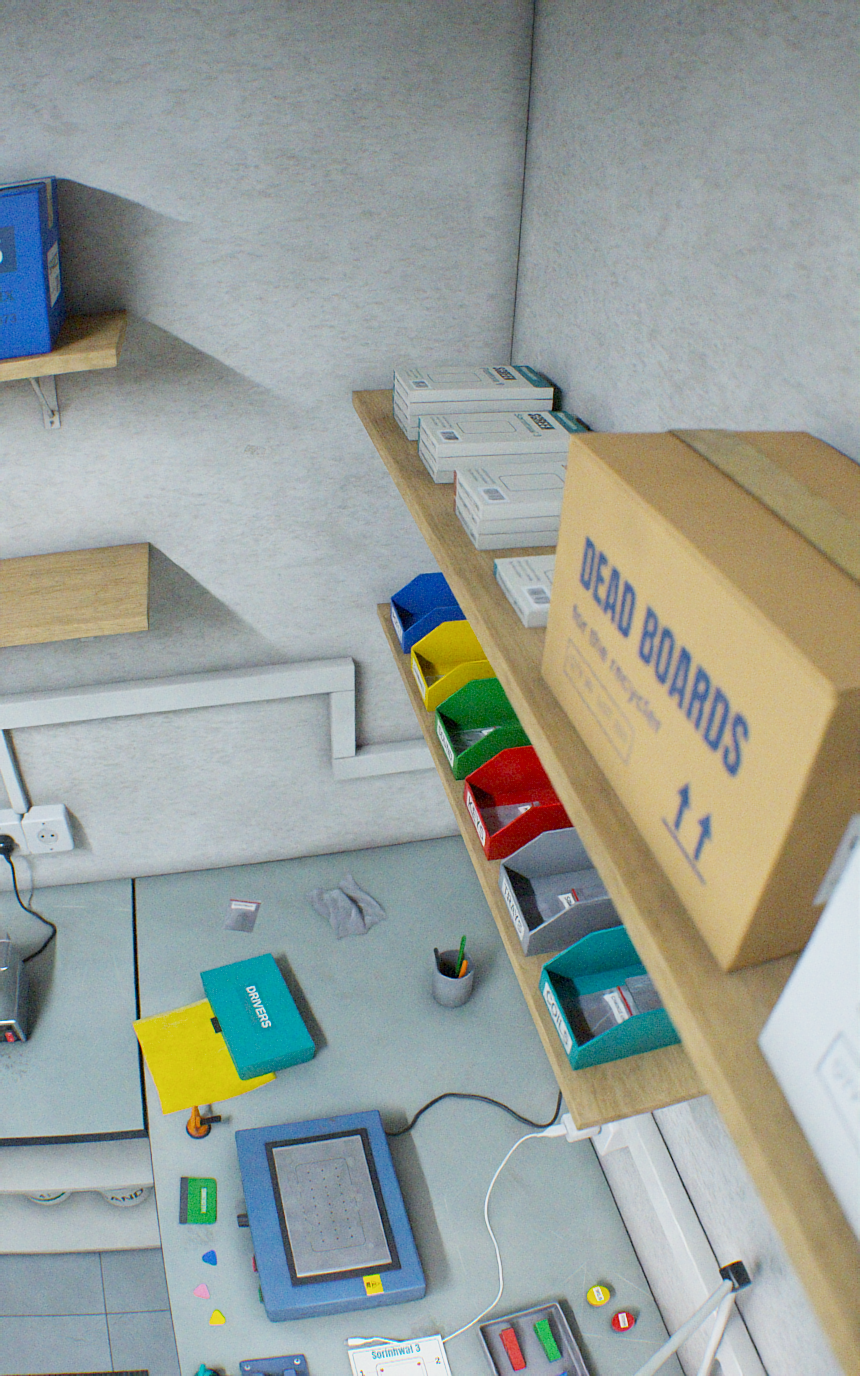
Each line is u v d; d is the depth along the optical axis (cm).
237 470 132.3
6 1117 128.8
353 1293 104.6
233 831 173.7
